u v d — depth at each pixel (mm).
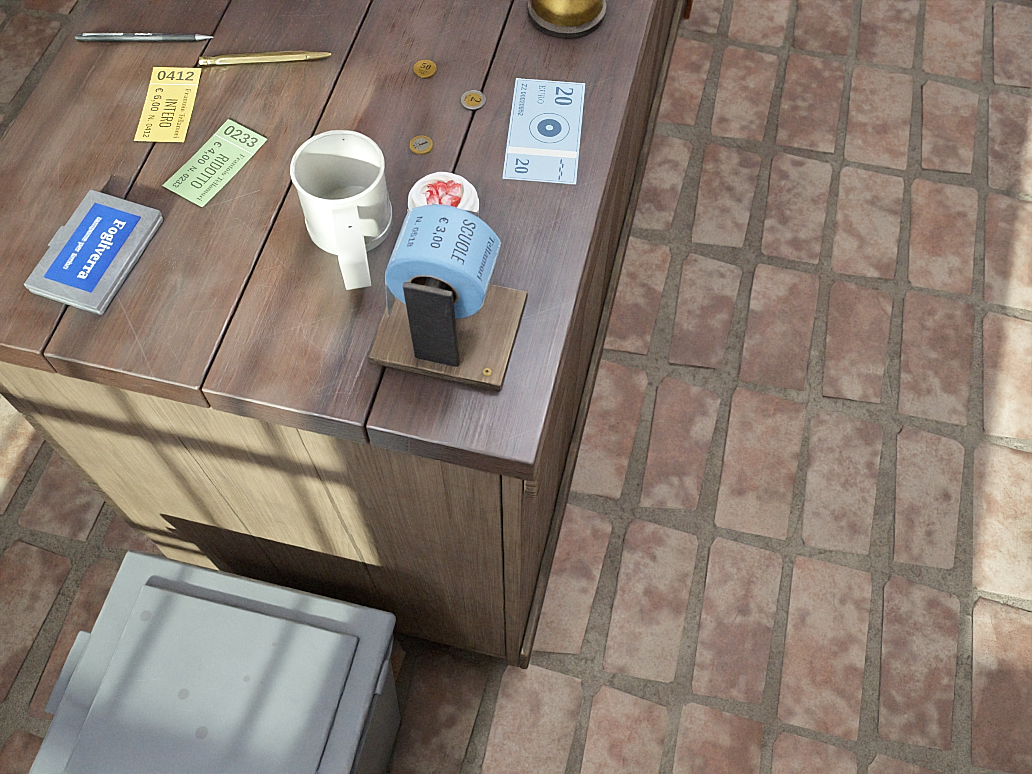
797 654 1686
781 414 1896
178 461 1125
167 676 1194
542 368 887
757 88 2281
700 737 1623
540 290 926
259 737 1162
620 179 1500
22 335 902
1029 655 1686
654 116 2041
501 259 942
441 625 1497
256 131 1014
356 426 864
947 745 1619
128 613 1237
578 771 1601
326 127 1017
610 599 1731
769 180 2158
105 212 948
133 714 1174
